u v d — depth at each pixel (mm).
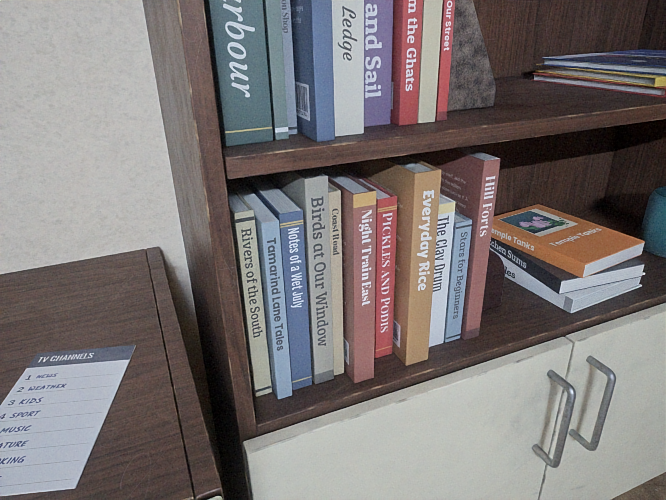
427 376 566
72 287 583
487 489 676
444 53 459
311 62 391
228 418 565
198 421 385
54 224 624
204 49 341
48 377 434
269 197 490
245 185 538
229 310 429
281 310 482
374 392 541
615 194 984
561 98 593
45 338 490
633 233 894
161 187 658
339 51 404
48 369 444
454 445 605
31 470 345
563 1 787
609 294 695
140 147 629
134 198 650
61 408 399
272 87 406
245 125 406
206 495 327
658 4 840
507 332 626
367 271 492
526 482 711
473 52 511
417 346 565
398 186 506
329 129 414
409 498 611
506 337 617
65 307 543
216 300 445
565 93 628
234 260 412
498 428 629
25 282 597
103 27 563
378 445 548
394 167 506
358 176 581
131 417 390
